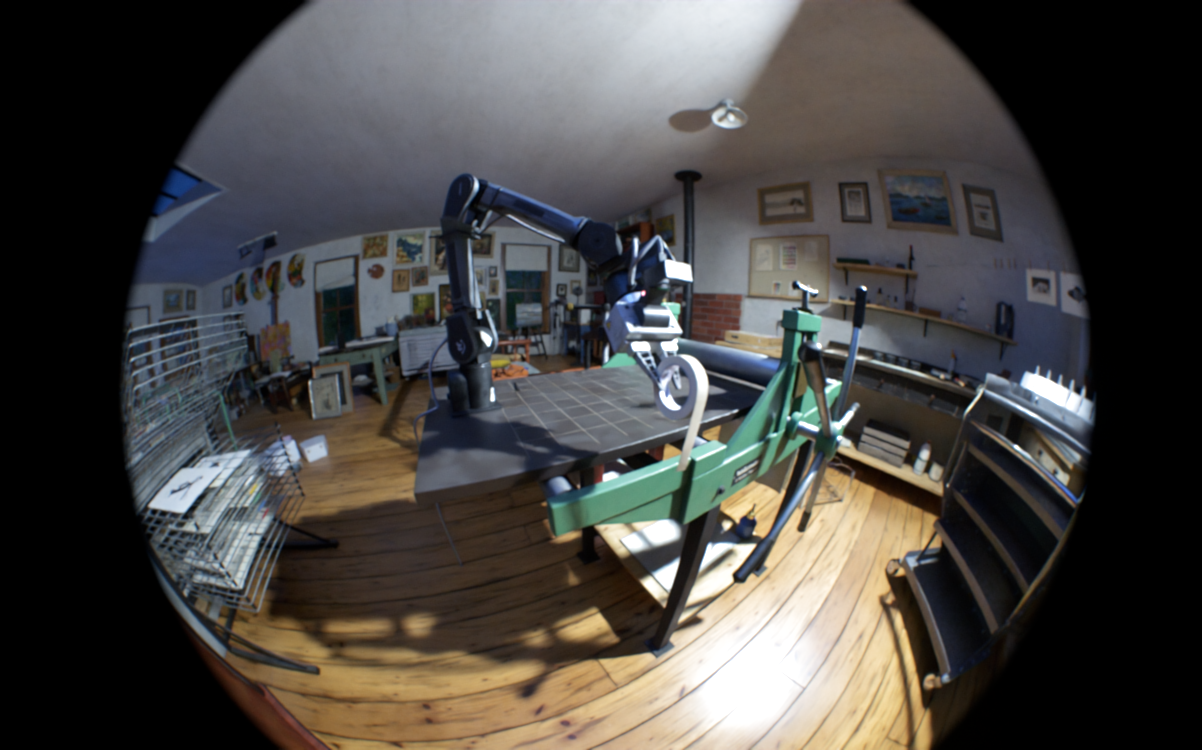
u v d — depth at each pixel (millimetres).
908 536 817
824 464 521
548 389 630
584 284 5981
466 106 1215
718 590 720
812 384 326
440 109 1152
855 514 1145
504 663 574
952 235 735
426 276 4237
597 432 421
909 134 562
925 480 973
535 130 1741
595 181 2949
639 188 3132
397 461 1678
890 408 1544
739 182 2429
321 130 686
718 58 775
